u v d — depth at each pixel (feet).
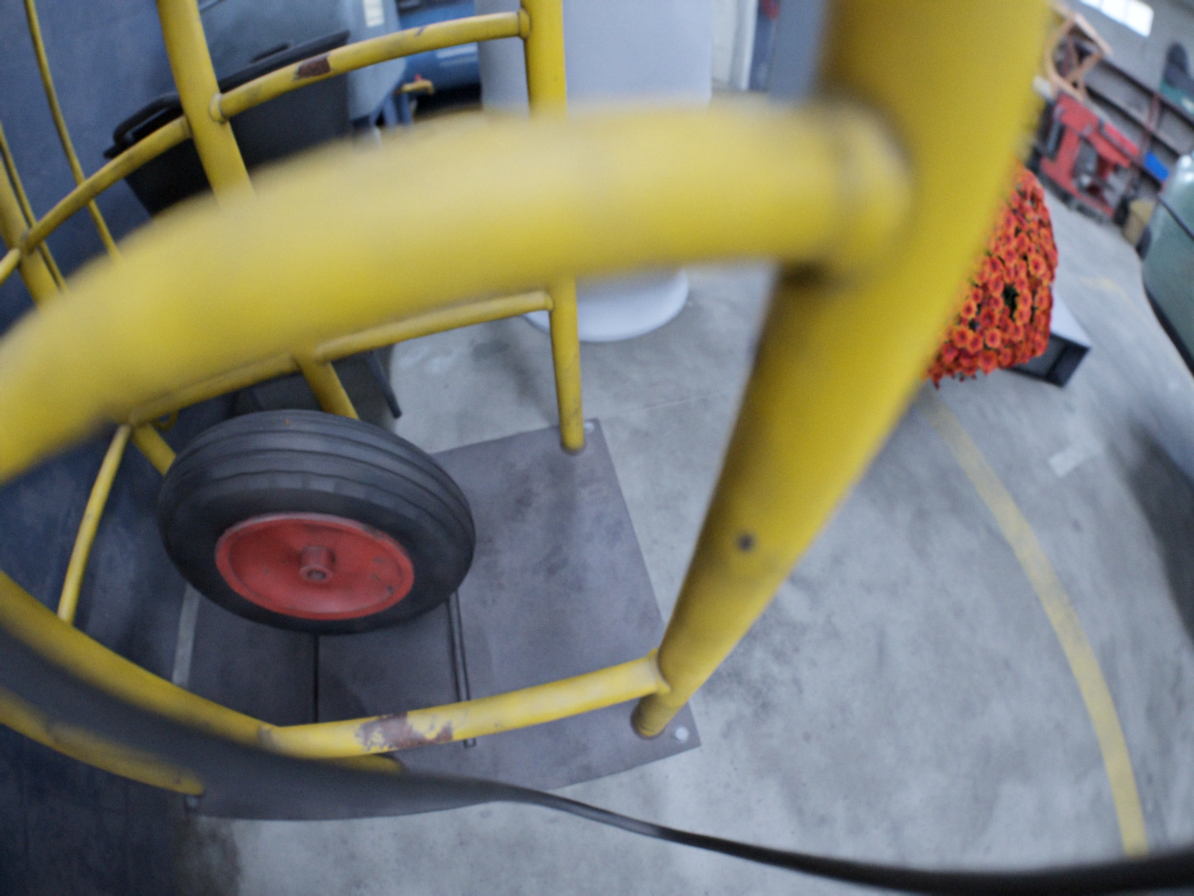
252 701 1.808
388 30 3.214
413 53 1.103
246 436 1.117
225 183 1.136
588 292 3.047
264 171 1.563
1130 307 4.337
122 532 1.703
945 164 0.168
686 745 1.756
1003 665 1.791
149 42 1.554
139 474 1.914
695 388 3.010
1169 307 1.473
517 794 0.739
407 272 0.176
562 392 2.330
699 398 2.973
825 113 0.190
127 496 1.786
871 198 0.187
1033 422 2.796
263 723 0.930
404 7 5.442
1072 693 1.593
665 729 1.801
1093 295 4.303
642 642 2.037
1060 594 1.959
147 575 1.841
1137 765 1.147
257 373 1.741
